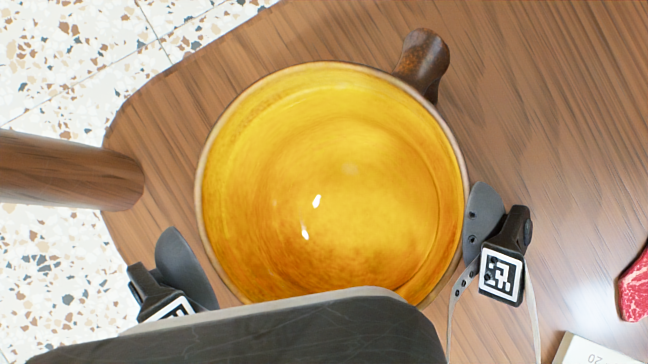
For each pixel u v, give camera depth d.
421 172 0.281
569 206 0.311
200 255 0.308
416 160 0.278
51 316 0.751
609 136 0.308
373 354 0.056
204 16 0.718
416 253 0.290
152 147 0.302
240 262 0.254
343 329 0.061
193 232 0.307
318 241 0.296
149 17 0.716
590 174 0.310
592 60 0.304
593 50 0.303
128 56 0.720
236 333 0.062
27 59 0.717
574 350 0.296
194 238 0.307
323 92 0.249
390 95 0.246
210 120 0.301
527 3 0.300
